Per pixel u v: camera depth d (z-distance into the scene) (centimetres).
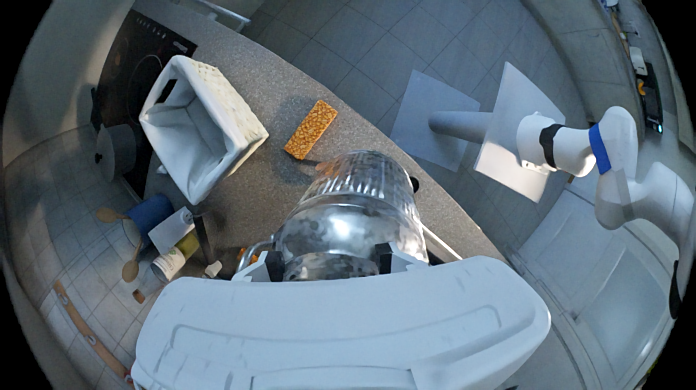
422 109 119.6
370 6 96.6
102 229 29.5
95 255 23.4
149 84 33.9
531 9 72.6
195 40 31.6
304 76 36.2
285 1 94.7
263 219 47.2
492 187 136.9
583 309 58.2
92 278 19.0
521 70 102.5
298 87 37.0
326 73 114.7
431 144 127.1
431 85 113.7
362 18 100.4
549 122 35.4
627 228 43.8
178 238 39.9
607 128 14.1
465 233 47.4
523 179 50.0
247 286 9.5
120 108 35.1
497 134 46.0
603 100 62.3
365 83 116.6
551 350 42.9
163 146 28.1
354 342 6.8
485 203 141.6
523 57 97.9
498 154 47.9
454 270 9.8
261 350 6.2
